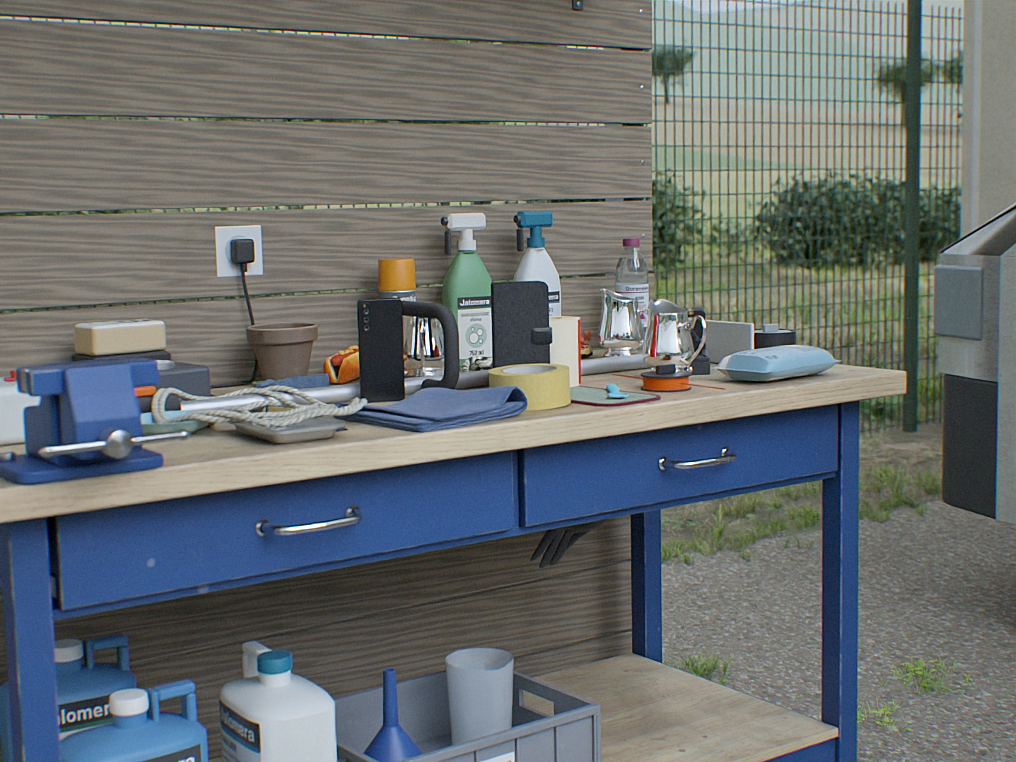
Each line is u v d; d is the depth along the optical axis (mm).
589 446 2112
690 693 2672
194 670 2454
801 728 2485
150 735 1850
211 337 2420
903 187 20830
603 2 2830
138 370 1627
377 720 2375
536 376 2056
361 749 2360
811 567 4538
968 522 5102
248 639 2520
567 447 2089
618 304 2646
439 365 2405
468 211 2692
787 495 5632
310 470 1789
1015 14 6453
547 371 2083
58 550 1675
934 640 3775
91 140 2276
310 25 2475
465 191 2684
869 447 6647
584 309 2868
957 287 3854
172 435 1600
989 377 3771
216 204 2405
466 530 2000
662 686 2714
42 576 1667
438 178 2648
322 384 2322
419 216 2632
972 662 3592
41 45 2219
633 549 2892
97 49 2269
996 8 6528
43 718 1682
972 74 6661
